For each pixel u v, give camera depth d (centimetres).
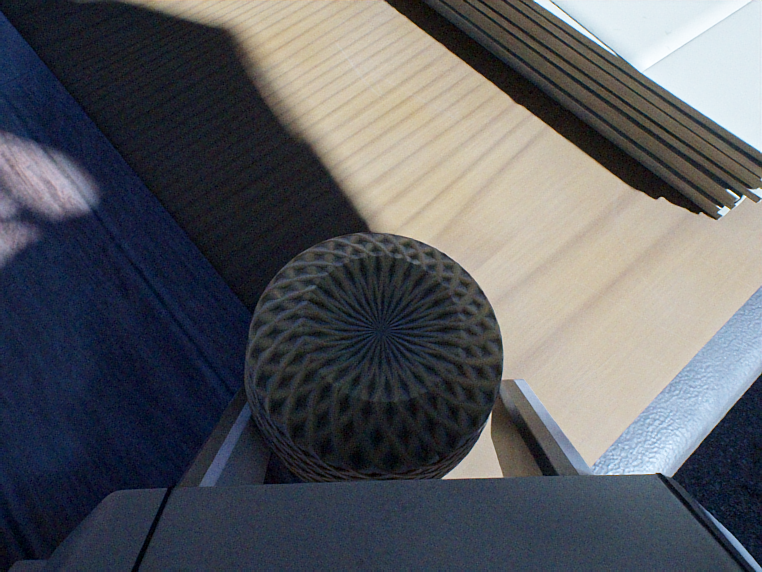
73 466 15.3
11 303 17.3
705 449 89.0
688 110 18.0
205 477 10.0
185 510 7.6
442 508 7.5
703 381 17.3
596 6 19.6
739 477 87.3
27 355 16.6
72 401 16.1
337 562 6.6
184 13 23.6
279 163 20.4
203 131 20.9
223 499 7.8
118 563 6.7
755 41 19.2
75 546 7.1
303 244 18.9
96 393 16.2
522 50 21.6
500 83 22.5
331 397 10.5
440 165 20.6
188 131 20.9
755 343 17.9
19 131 20.2
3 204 18.9
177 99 21.5
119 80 21.9
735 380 17.4
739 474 87.5
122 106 21.3
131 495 7.9
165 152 20.4
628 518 7.2
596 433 16.5
